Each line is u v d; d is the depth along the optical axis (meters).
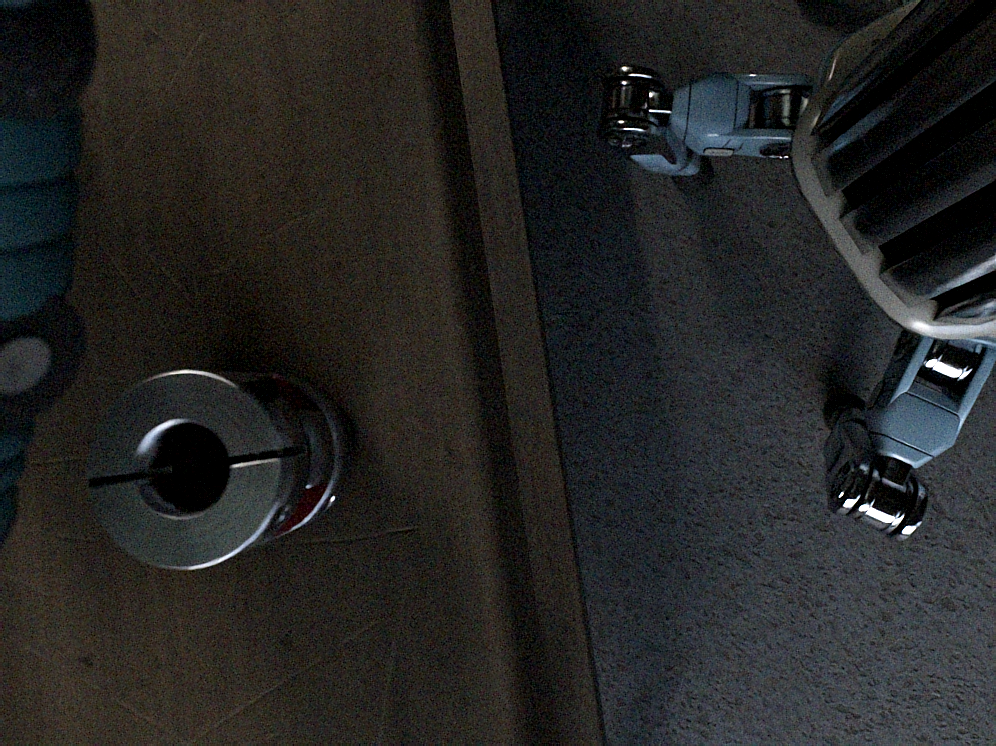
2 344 0.075
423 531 0.155
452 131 0.171
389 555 0.155
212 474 0.140
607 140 0.741
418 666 0.153
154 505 0.125
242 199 0.165
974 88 0.473
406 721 0.152
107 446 0.126
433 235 0.161
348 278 0.161
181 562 0.123
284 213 0.164
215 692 0.156
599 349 0.953
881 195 0.591
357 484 0.157
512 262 0.729
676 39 0.981
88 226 0.167
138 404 0.126
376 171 0.163
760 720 0.898
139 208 0.167
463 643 0.152
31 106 0.068
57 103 0.070
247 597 0.157
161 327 0.164
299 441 0.131
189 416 0.125
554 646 0.693
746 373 0.935
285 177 0.165
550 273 0.967
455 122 0.177
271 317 0.162
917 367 0.674
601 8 0.994
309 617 0.155
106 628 0.159
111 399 0.163
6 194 0.070
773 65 0.967
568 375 0.954
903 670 0.889
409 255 0.161
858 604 0.900
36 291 0.076
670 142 0.786
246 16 0.169
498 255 0.730
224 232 0.165
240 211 0.165
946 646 0.888
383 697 0.153
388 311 0.160
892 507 0.666
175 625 0.158
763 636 0.906
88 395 0.164
